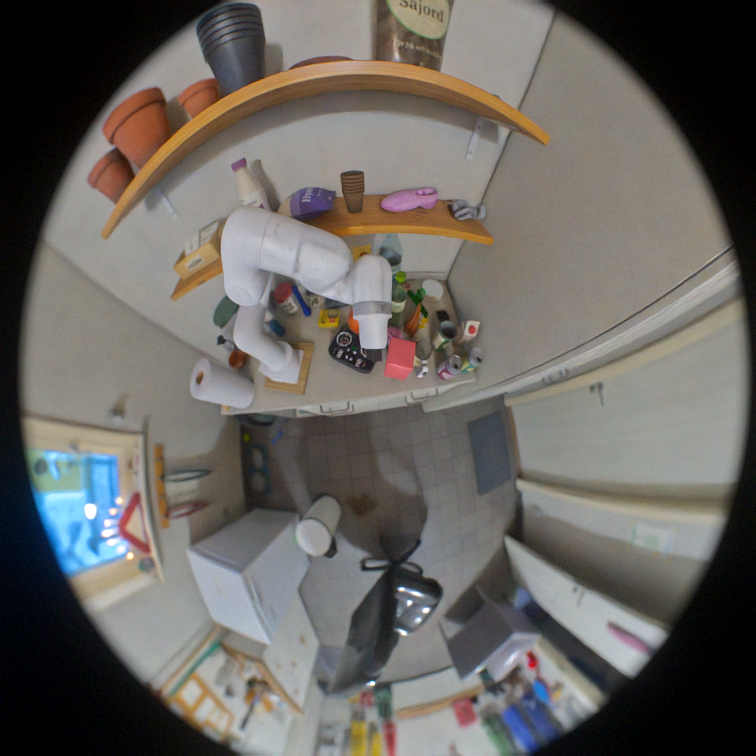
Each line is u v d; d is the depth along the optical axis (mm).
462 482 1299
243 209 111
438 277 744
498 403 1533
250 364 578
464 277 614
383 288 257
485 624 495
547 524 796
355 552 1069
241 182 171
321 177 298
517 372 415
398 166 303
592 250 127
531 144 125
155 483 291
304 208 270
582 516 492
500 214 332
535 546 844
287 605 485
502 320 451
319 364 598
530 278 309
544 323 297
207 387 323
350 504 1203
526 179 197
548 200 174
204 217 233
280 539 757
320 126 171
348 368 601
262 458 1205
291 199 256
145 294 254
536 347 334
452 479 1306
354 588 940
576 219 133
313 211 281
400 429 1413
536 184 180
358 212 333
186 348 687
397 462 1332
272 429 1324
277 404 545
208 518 585
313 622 724
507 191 270
